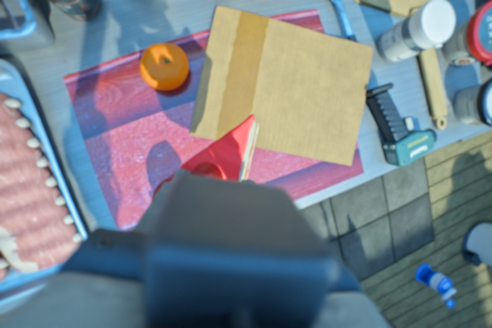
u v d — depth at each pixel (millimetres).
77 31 295
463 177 1604
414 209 1534
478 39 356
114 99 313
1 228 278
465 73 429
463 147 1574
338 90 365
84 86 302
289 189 376
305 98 361
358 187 1419
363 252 1483
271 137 357
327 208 1392
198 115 335
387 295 1576
